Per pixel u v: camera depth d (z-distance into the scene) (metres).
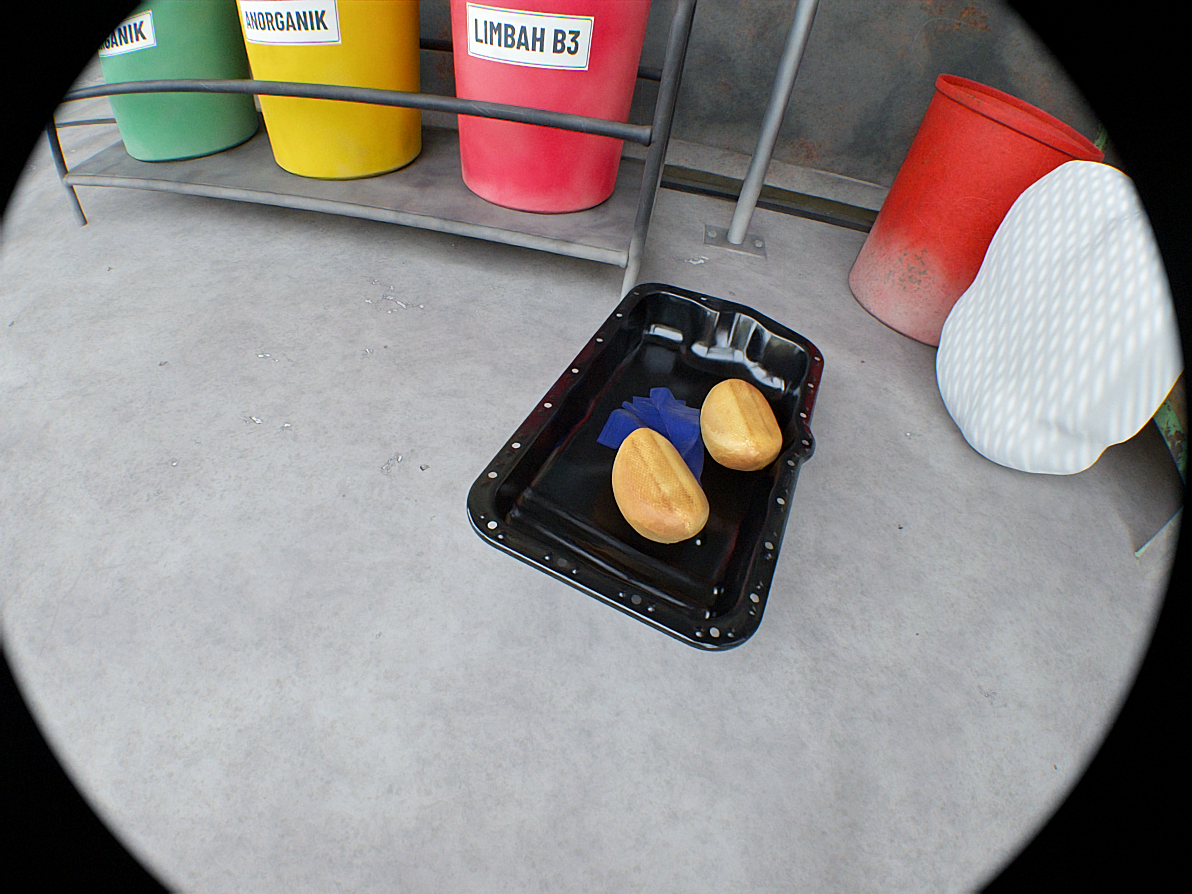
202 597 0.515
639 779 0.450
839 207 1.348
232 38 0.881
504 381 0.781
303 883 0.365
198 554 0.546
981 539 0.667
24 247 0.933
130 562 0.528
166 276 0.886
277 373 0.745
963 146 0.759
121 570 0.520
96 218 1.018
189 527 0.566
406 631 0.520
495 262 1.004
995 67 0.968
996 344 0.685
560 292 0.956
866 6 0.965
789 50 0.865
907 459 0.756
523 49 0.690
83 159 1.249
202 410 0.684
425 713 0.470
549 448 0.658
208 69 0.864
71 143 1.346
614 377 0.805
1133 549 0.677
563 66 0.707
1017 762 0.470
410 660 0.501
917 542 0.655
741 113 1.181
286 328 0.815
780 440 0.641
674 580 0.586
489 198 0.884
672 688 0.508
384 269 0.952
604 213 0.915
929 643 0.560
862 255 1.030
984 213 0.781
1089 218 0.542
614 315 0.782
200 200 1.090
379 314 0.860
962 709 0.510
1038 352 0.610
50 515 0.548
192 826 0.377
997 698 0.519
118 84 0.751
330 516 0.598
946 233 0.836
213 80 0.737
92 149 1.298
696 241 1.147
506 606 0.548
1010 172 0.725
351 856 0.385
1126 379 0.531
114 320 0.793
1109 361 0.528
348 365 0.771
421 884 0.378
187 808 0.386
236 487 0.609
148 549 0.541
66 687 0.428
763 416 0.660
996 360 0.686
